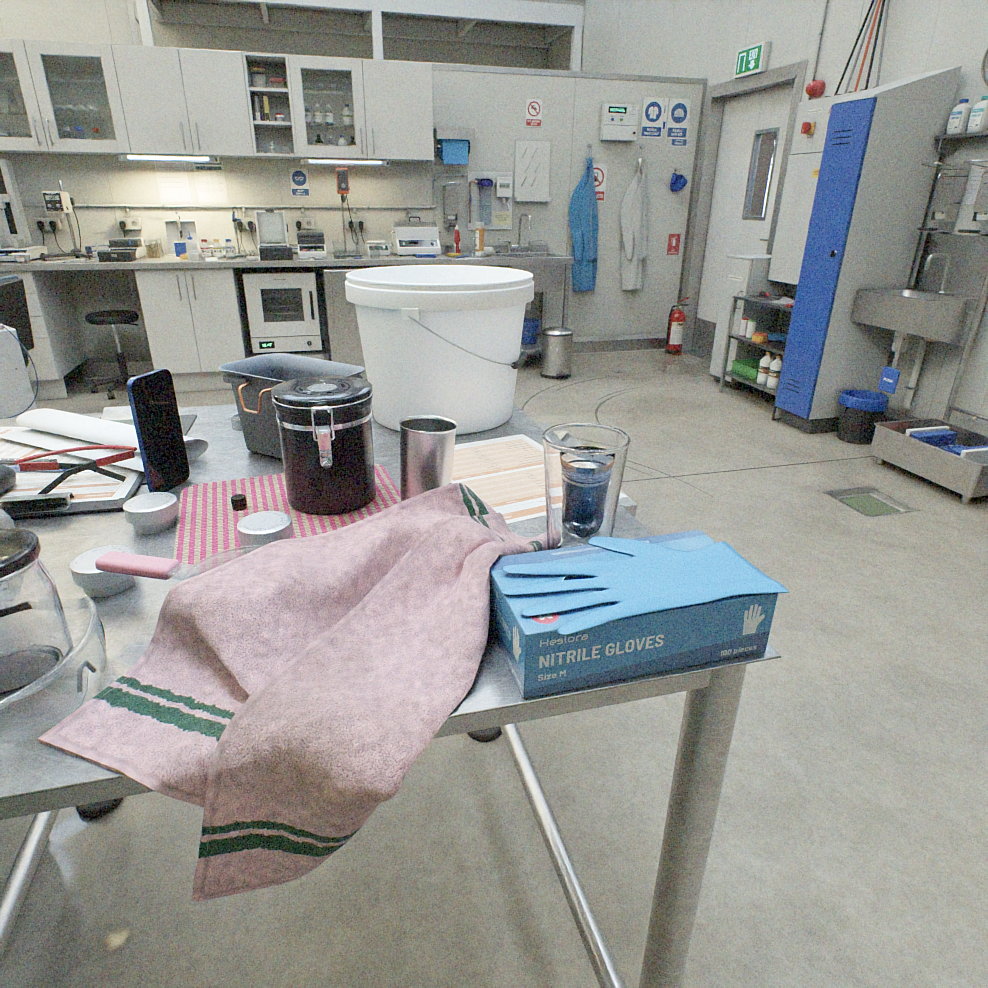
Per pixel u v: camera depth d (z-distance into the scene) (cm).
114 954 124.2
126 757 48.0
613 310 611.3
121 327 512.7
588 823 151.2
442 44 845.9
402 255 509.5
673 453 373.5
